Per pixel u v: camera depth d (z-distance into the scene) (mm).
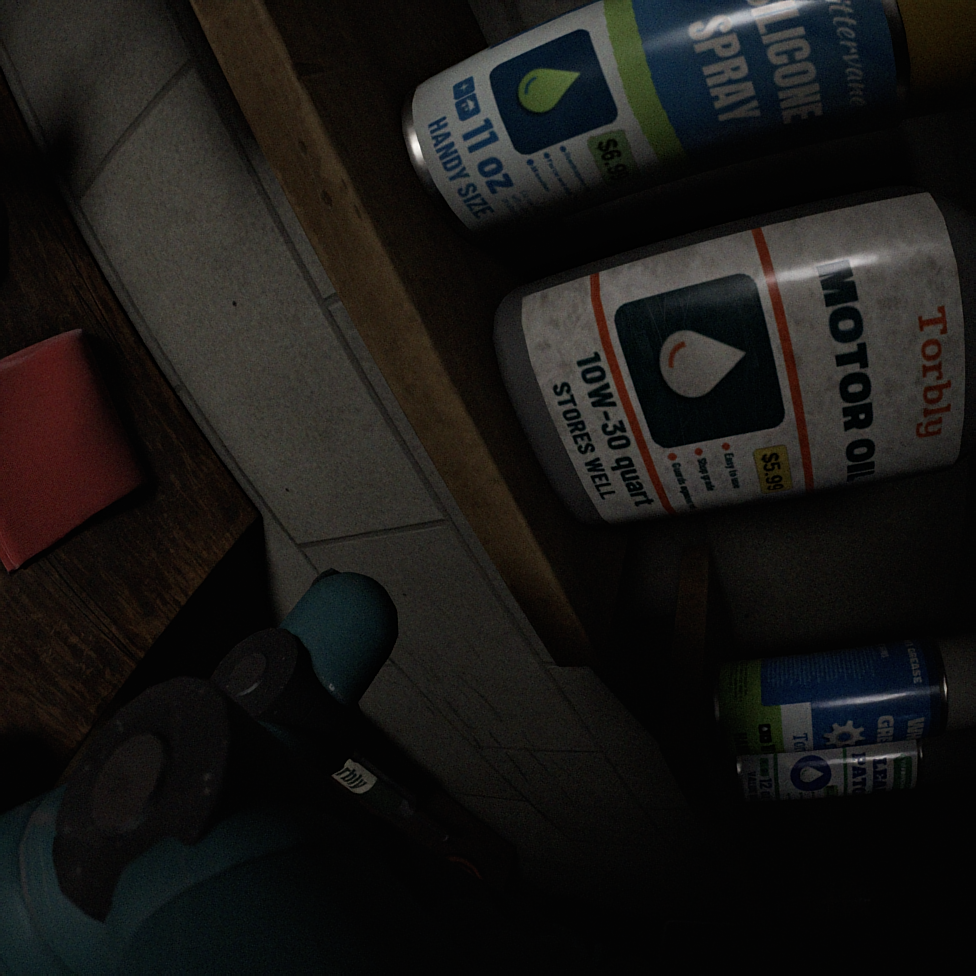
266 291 361
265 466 480
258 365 406
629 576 452
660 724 384
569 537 219
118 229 350
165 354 424
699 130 135
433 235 162
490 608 524
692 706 303
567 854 1036
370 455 437
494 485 179
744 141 139
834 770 364
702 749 294
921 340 137
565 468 200
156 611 397
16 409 299
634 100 130
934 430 154
